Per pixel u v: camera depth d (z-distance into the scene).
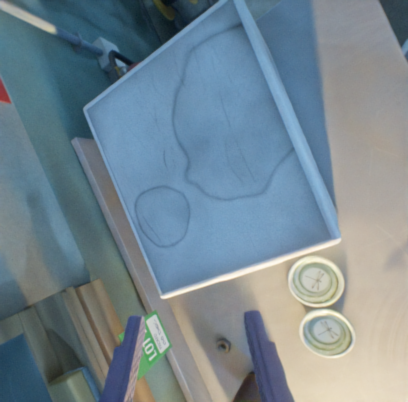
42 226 0.604
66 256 0.623
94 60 0.996
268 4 1.361
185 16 1.519
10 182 0.583
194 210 0.507
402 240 0.556
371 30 0.523
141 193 0.543
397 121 0.529
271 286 0.670
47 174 0.662
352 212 0.581
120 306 0.690
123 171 0.551
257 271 0.677
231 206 0.480
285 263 0.649
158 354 0.641
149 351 0.624
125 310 0.698
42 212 0.616
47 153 0.685
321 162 0.588
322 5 0.546
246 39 0.430
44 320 0.495
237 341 0.726
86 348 0.454
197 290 0.747
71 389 0.436
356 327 0.612
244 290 0.697
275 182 0.447
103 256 0.705
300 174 0.431
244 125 0.451
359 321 0.608
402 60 0.513
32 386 0.458
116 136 0.545
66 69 0.857
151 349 0.631
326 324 0.627
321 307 0.634
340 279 0.589
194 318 0.764
